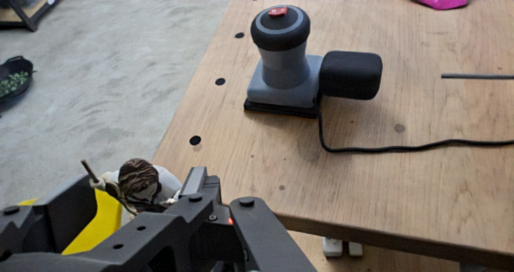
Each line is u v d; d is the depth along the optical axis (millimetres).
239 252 111
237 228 100
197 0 2446
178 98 1864
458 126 430
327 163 430
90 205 158
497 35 512
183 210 110
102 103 1947
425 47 523
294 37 400
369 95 437
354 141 443
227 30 638
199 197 116
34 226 120
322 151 442
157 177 139
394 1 604
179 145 489
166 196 149
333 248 962
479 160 398
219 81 556
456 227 357
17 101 2093
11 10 2633
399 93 478
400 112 458
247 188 428
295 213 397
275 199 412
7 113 2039
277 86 465
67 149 1775
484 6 556
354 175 414
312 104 460
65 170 1690
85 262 71
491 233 348
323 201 400
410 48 527
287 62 432
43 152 1791
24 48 2454
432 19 558
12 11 2620
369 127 452
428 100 462
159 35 2261
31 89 2143
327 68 436
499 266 361
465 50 505
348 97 452
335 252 958
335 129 460
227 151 468
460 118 436
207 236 113
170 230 92
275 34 401
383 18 581
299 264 78
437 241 353
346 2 626
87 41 2368
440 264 929
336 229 392
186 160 471
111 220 723
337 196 401
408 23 563
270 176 433
